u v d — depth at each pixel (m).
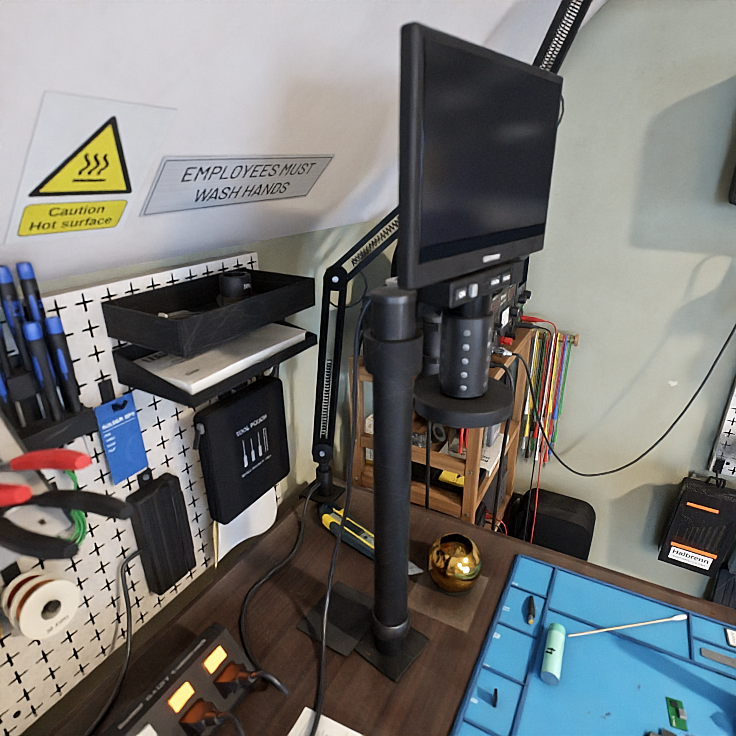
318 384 0.697
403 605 0.486
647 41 0.763
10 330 0.372
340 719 0.453
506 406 0.453
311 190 0.635
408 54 0.286
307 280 0.551
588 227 0.899
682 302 0.865
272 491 0.702
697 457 0.942
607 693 0.468
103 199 0.388
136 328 0.435
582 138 0.854
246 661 0.481
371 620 0.510
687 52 0.743
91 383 0.458
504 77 0.364
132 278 0.478
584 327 0.965
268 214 0.610
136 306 0.482
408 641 0.525
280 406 0.620
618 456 1.020
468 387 0.457
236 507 0.580
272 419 0.610
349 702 0.468
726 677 0.479
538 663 0.500
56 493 0.309
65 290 0.433
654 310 0.892
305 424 0.843
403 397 0.391
